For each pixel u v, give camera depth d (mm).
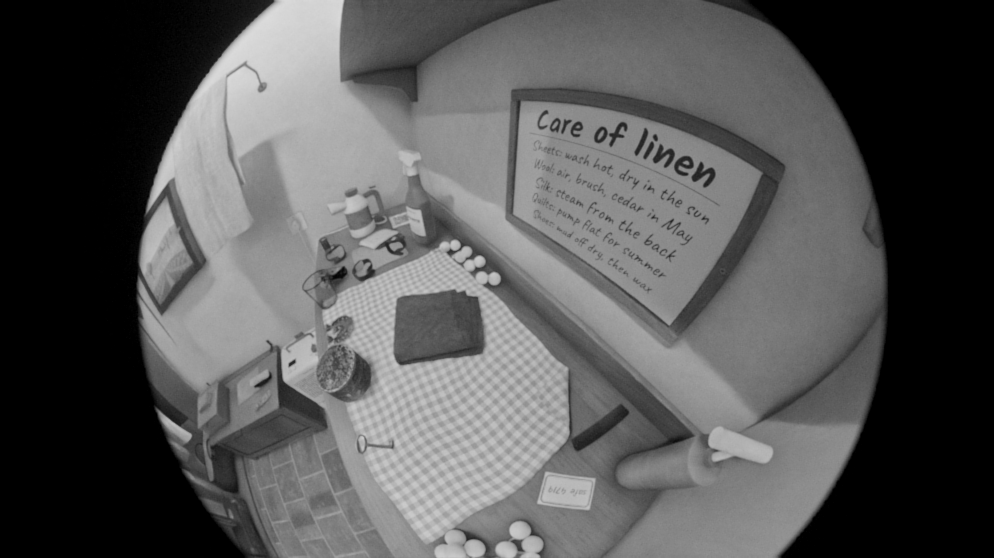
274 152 387
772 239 116
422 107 582
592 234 313
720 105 99
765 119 66
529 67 241
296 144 440
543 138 295
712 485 138
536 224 405
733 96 81
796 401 91
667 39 88
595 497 238
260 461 512
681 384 277
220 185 192
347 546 398
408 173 517
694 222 184
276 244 585
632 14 87
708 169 145
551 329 469
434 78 445
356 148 625
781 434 87
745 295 162
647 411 319
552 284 461
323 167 578
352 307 470
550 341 448
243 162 296
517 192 407
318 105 404
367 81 421
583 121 230
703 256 190
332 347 325
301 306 813
